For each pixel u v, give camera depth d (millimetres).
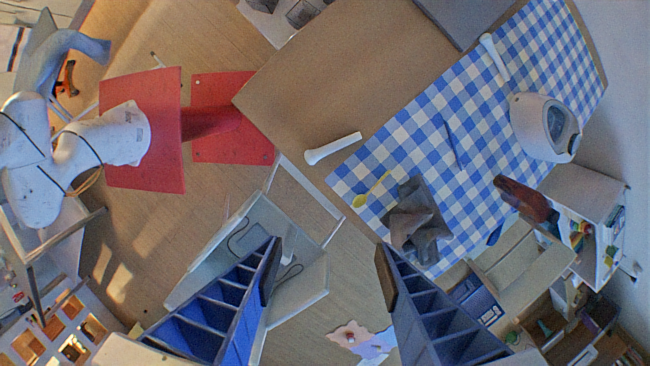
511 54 455
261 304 70
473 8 406
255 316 64
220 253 804
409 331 56
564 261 605
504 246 1501
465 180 556
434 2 407
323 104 503
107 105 478
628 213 614
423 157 539
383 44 462
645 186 444
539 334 1702
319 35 456
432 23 444
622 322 805
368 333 1718
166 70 465
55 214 240
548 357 1406
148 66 1090
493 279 1600
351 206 575
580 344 1187
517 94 477
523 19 419
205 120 822
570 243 1057
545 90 479
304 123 515
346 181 556
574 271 1047
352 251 1471
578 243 1032
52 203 230
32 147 176
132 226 1421
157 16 991
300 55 469
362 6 435
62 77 1017
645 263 516
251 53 1109
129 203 1363
